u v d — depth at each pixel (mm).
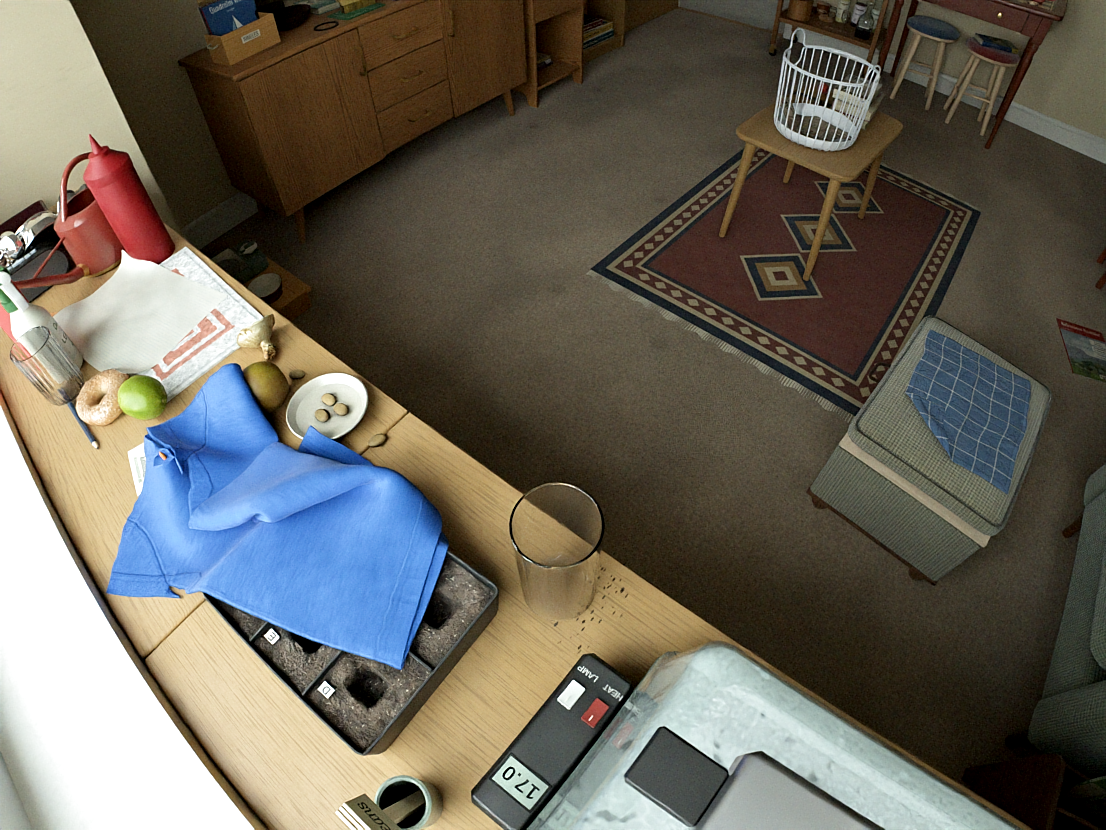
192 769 422
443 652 468
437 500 606
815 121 1724
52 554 542
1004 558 1309
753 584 1320
